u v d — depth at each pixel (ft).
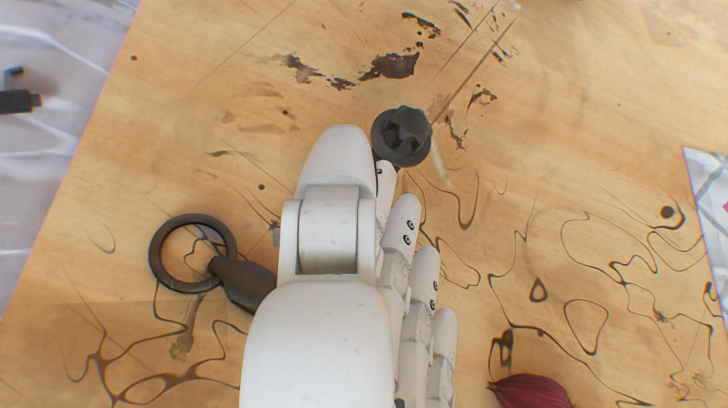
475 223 1.056
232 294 0.850
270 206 0.953
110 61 0.966
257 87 1.030
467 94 1.165
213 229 0.895
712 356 1.099
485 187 1.093
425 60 1.167
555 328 1.023
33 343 0.780
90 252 0.845
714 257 1.190
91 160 0.895
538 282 1.048
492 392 0.944
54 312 0.802
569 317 1.040
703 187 1.257
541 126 1.191
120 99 0.946
